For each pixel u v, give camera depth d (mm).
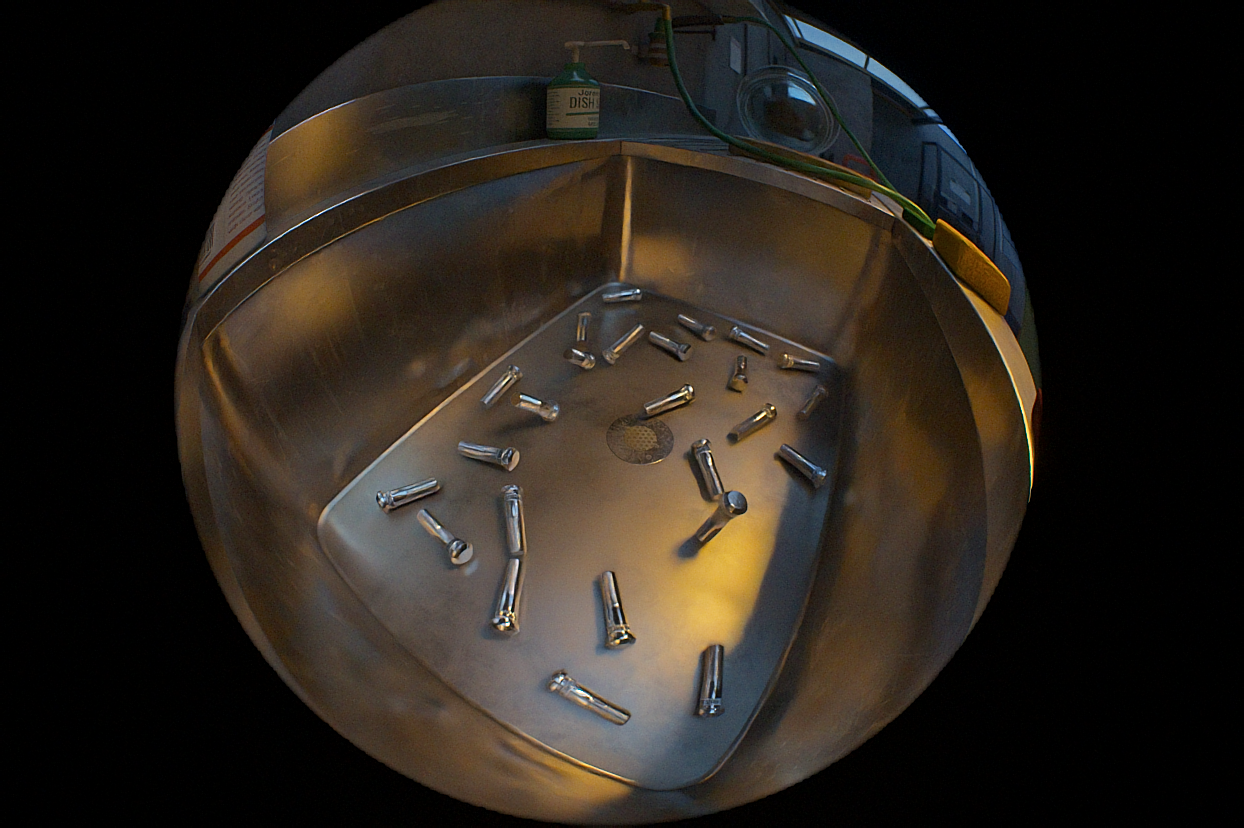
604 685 217
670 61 435
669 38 403
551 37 354
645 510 336
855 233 402
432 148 327
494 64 323
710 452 366
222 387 156
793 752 97
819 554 295
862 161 743
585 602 269
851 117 1777
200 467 55
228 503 89
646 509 337
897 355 289
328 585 184
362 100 207
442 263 343
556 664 228
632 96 585
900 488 193
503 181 360
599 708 191
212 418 125
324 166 222
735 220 494
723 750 165
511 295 461
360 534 289
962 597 67
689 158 459
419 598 255
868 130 1760
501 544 303
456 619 247
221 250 115
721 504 274
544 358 495
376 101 224
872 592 161
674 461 379
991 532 63
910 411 221
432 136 317
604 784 126
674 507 339
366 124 234
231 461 135
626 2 388
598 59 463
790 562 293
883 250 381
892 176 3071
